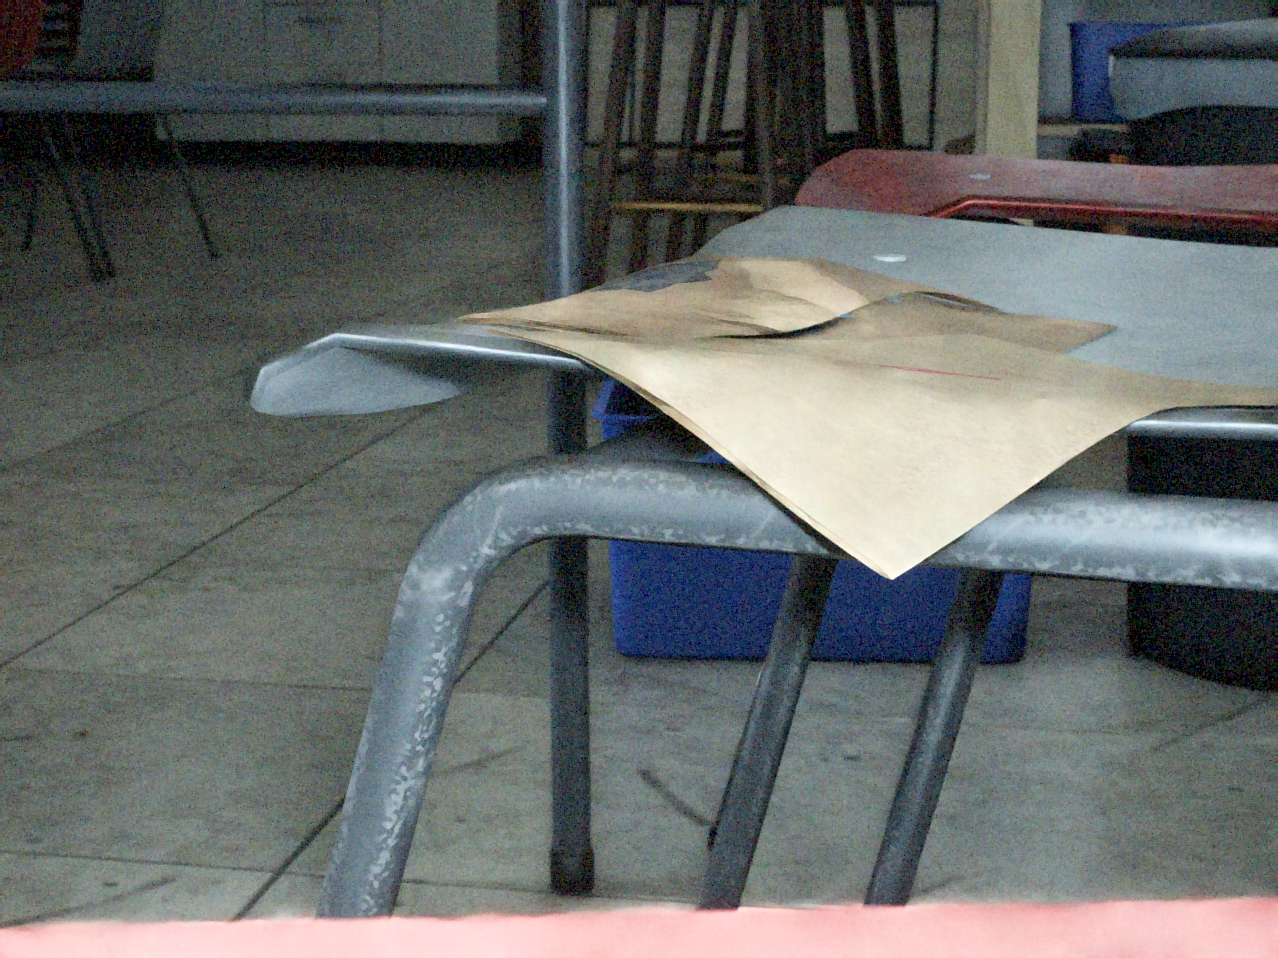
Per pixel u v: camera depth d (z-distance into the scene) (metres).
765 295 0.623
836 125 9.048
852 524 0.434
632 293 0.629
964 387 0.473
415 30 8.972
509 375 0.694
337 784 1.591
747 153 4.890
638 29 9.178
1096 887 1.400
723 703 1.785
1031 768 1.628
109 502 2.551
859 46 4.687
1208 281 0.770
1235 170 1.316
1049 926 0.184
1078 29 3.496
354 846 0.507
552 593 1.341
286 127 9.156
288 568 2.236
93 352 3.761
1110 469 2.757
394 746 0.501
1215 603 1.827
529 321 0.579
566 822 1.371
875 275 0.647
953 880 1.411
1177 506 0.438
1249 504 0.436
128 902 1.373
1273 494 1.777
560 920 0.177
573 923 0.177
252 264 5.216
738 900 0.983
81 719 1.741
